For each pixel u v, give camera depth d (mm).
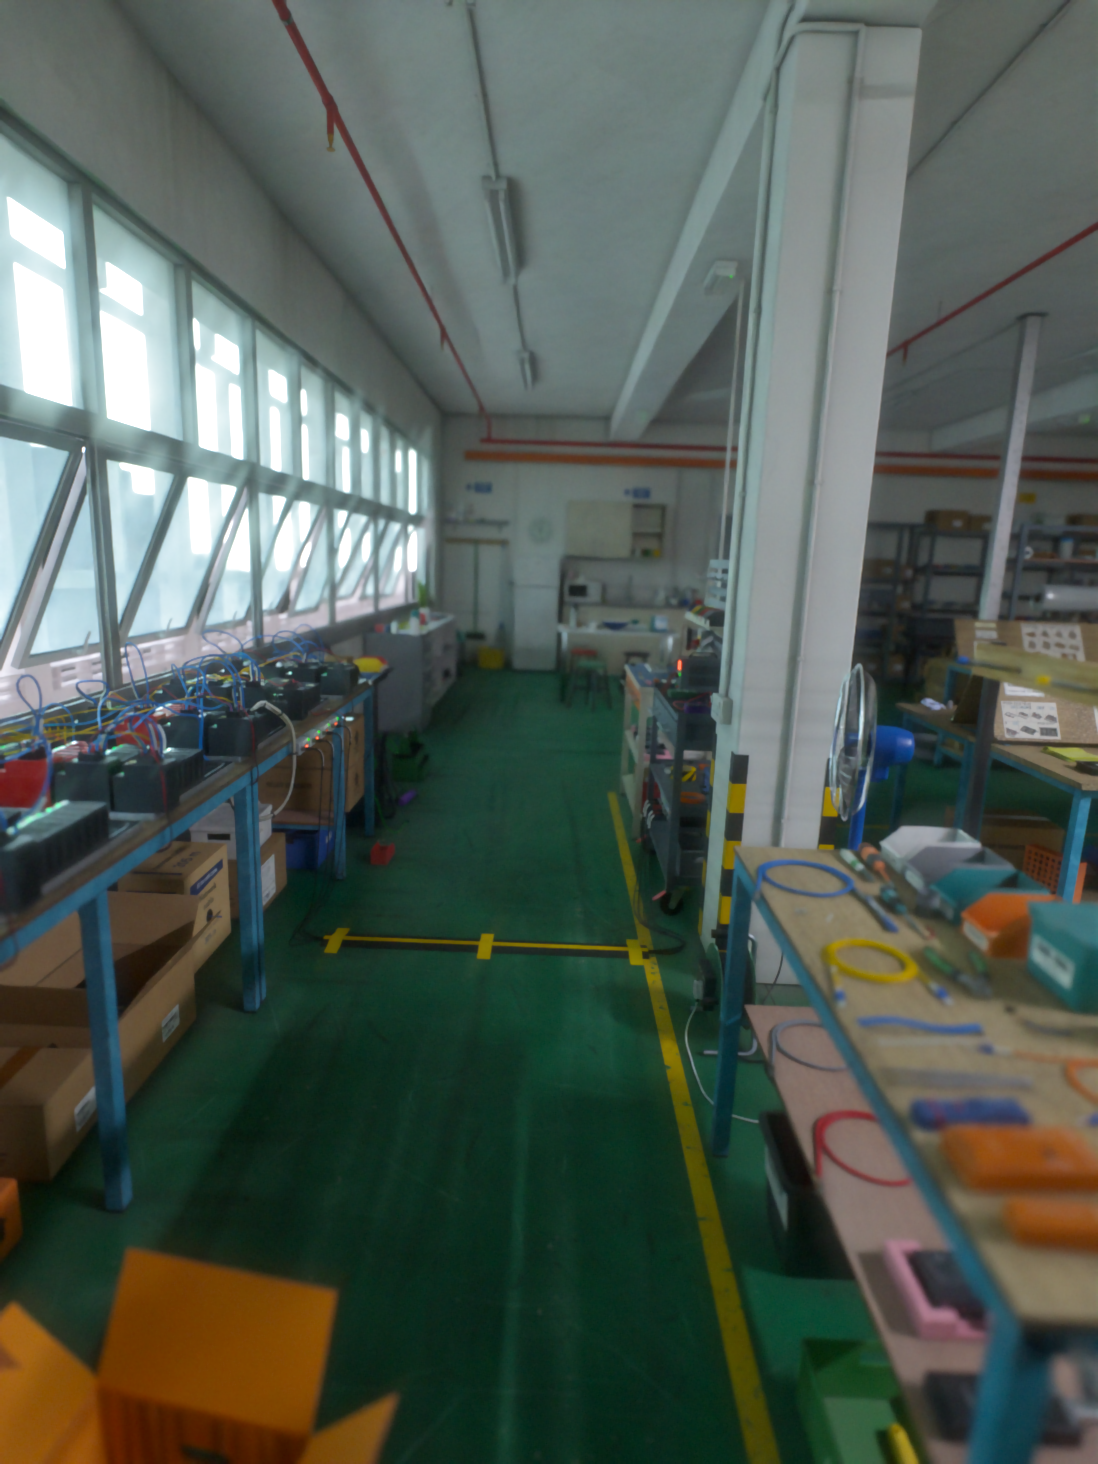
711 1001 2405
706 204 3636
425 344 6966
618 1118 2140
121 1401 1097
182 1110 2114
